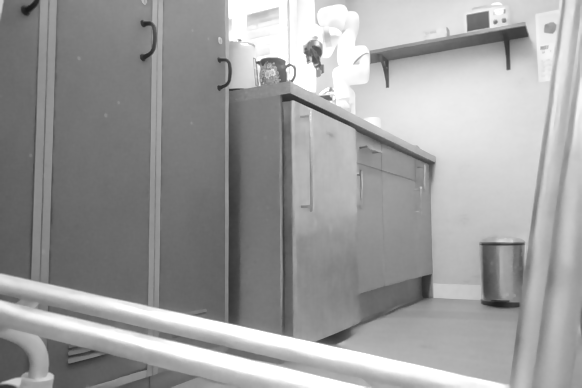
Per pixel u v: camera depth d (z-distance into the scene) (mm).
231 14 4244
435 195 3382
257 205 1731
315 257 1802
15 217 1026
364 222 2335
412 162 3053
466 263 3261
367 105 3652
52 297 652
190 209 1487
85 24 1196
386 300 2740
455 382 517
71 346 1121
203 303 1518
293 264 1678
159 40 1408
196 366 471
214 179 1591
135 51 1329
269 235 1701
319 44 2249
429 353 1777
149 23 1341
